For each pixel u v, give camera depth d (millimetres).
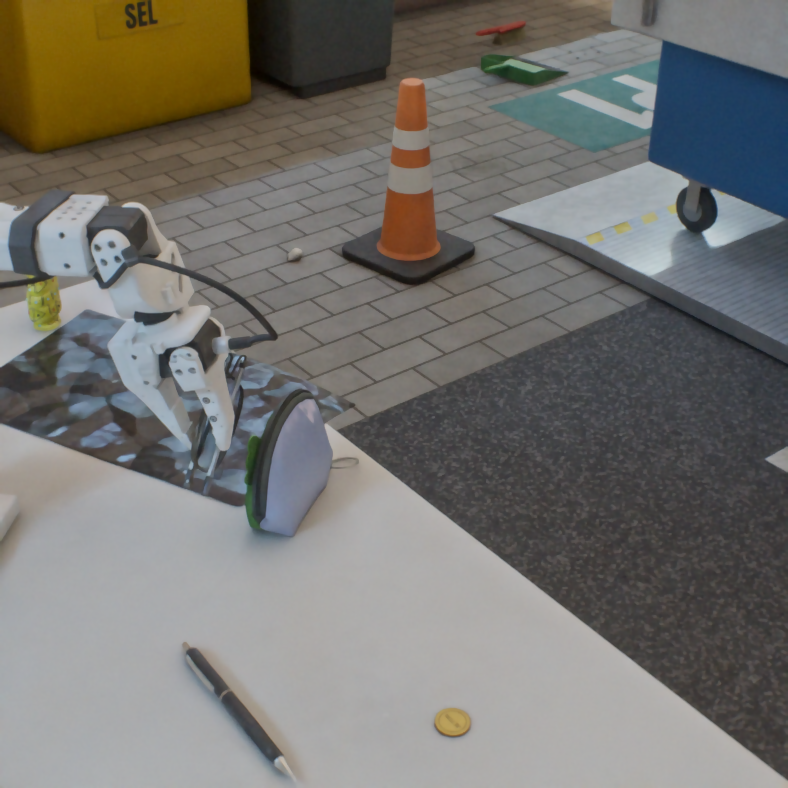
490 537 2324
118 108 3953
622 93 4372
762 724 1948
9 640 865
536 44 4836
